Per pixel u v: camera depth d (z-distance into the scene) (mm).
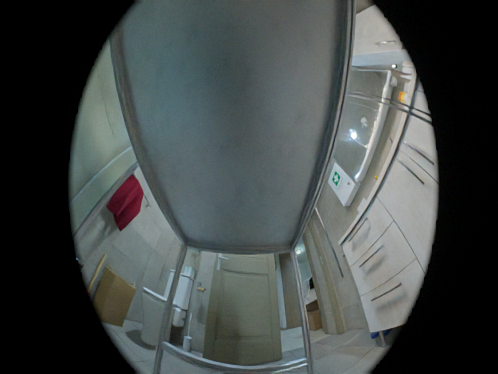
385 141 565
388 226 348
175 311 802
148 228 1096
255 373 263
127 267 641
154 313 519
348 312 783
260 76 281
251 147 408
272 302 1091
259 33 209
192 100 307
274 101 322
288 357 648
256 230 689
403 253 214
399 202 283
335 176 1300
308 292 1867
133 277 691
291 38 211
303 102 317
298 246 4755
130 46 134
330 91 283
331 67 239
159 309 570
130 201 782
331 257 1402
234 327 812
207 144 396
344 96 255
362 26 300
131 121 283
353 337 462
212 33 200
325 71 251
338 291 1082
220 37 211
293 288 3058
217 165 446
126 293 435
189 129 360
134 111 276
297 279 624
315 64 245
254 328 849
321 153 414
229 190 516
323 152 398
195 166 445
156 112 304
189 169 451
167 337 549
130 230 782
